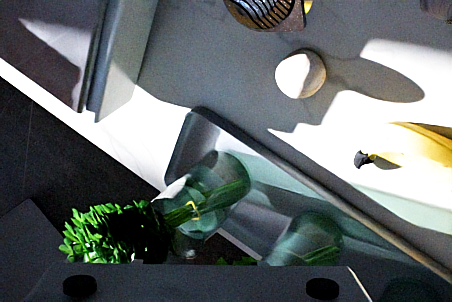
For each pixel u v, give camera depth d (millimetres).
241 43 654
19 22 669
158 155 816
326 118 644
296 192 714
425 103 575
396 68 573
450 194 610
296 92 593
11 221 2696
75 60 651
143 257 608
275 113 677
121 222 639
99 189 2501
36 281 2645
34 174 2712
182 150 781
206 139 749
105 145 866
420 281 682
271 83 659
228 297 101
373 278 718
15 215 2721
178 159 793
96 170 2447
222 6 643
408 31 549
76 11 613
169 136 786
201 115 708
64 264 113
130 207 646
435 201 623
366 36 573
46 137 2519
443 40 536
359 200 675
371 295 733
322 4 581
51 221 2838
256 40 642
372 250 697
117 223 648
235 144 728
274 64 645
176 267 114
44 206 2804
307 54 595
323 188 682
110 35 627
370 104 608
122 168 2350
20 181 2808
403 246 655
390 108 598
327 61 609
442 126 578
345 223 698
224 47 668
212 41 673
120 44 645
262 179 733
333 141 654
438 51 543
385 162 632
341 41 590
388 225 671
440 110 571
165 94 752
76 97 681
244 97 689
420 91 572
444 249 647
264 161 717
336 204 670
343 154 655
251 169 734
